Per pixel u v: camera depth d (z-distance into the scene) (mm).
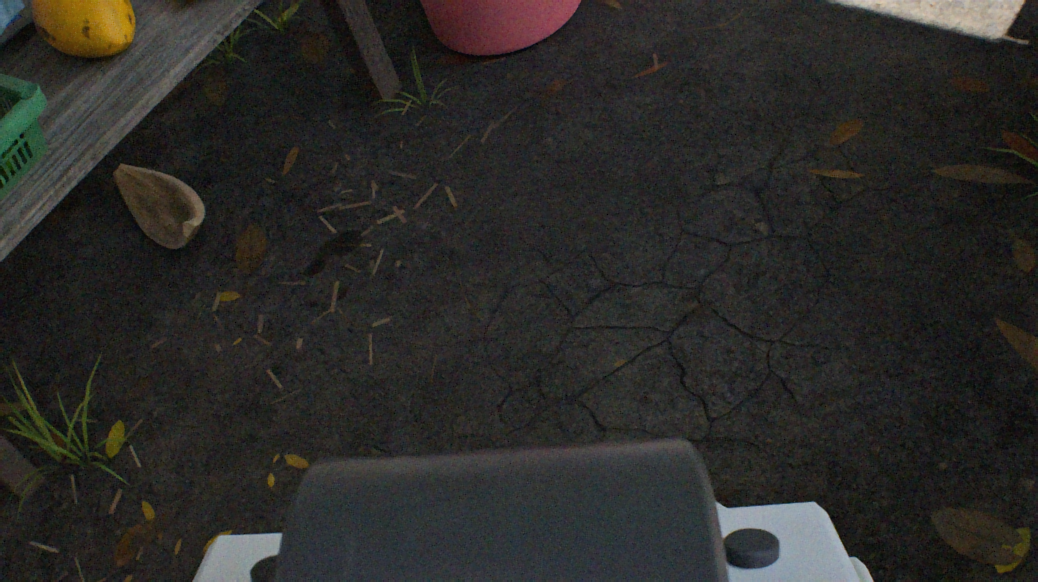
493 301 1734
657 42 1985
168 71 1730
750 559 124
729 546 126
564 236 1774
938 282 1547
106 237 2066
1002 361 1449
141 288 1958
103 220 2097
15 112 1598
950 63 1780
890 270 1580
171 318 1895
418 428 1632
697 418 1523
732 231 1694
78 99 1755
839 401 1481
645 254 1711
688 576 93
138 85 1730
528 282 1738
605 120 1902
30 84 1626
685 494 99
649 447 108
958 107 1722
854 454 1430
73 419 1783
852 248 1619
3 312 2022
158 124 2228
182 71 1741
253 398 1744
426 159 1959
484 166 1912
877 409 1459
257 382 1761
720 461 1476
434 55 2123
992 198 1605
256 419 1718
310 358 1762
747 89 1861
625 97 1923
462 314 1735
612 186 1810
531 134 1928
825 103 1798
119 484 1713
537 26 2030
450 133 1982
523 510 99
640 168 1818
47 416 1838
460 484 103
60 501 1723
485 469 105
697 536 95
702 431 1509
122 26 1728
